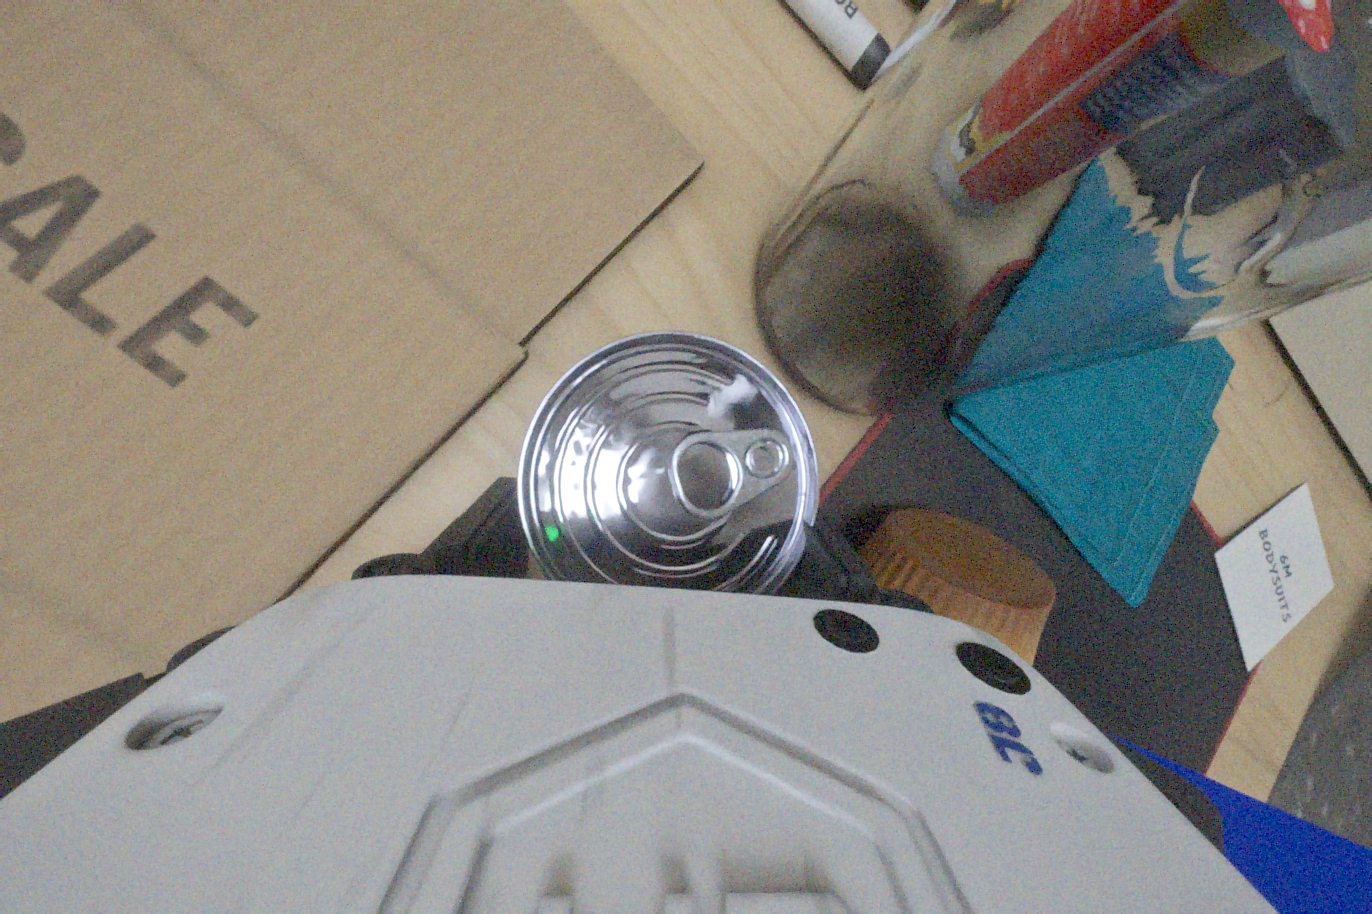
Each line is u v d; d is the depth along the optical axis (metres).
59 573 0.118
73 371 0.119
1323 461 0.308
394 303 0.141
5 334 0.115
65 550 0.118
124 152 0.122
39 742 0.053
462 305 0.147
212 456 0.127
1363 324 0.260
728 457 0.119
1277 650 0.289
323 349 0.135
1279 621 0.282
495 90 0.150
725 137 0.182
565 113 0.156
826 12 0.183
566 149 0.156
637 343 0.111
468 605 0.052
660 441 0.113
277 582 0.132
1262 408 0.288
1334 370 0.282
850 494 0.194
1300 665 0.297
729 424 0.118
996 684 0.053
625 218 0.162
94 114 0.121
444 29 0.145
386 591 0.053
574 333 0.164
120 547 0.122
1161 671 0.251
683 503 0.112
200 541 0.126
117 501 0.121
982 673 0.054
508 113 0.151
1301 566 0.293
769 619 0.058
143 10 0.124
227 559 0.128
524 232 0.152
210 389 0.127
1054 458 0.223
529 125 0.153
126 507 0.122
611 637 0.050
